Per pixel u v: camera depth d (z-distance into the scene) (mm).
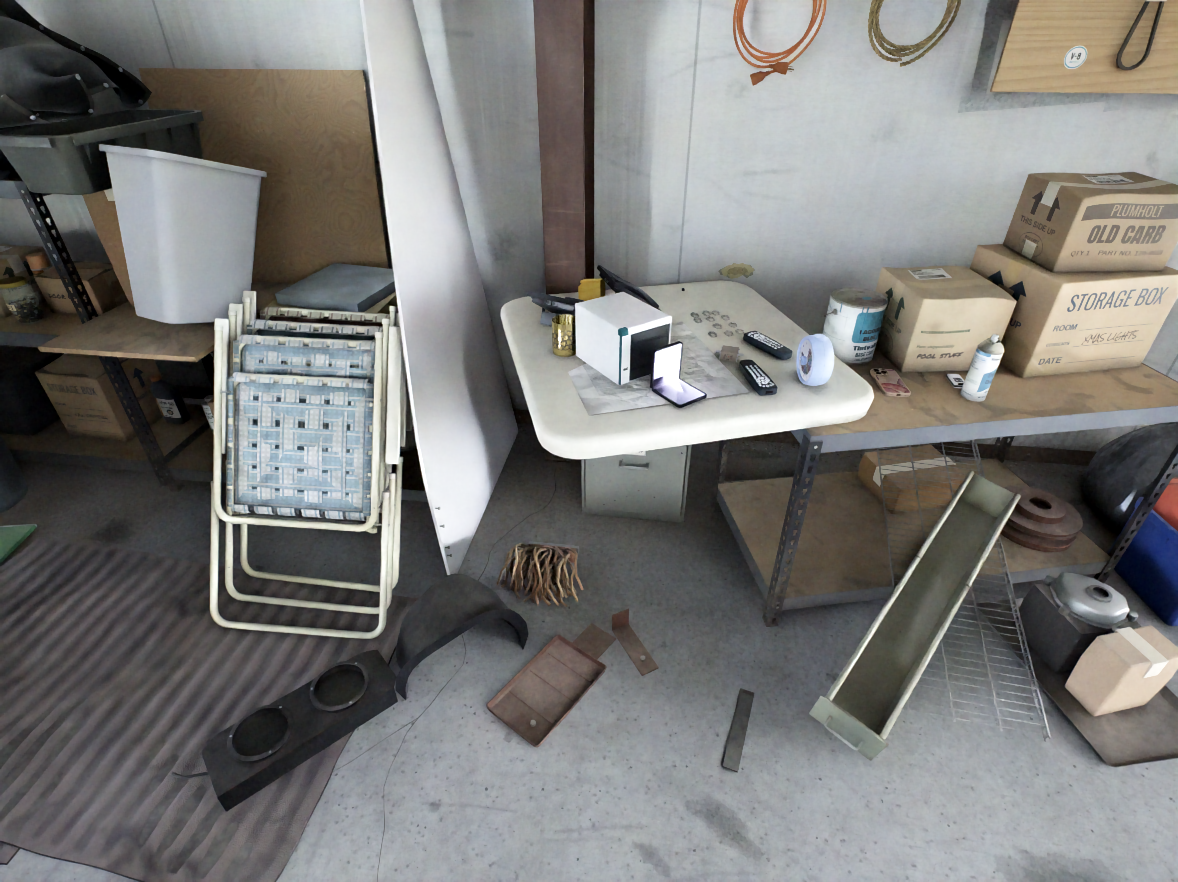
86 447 2691
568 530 2429
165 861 1473
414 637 1836
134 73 2426
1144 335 1889
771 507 2357
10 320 2422
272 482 1987
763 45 2100
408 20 2053
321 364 1980
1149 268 1805
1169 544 2035
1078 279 1762
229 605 2114
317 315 2090
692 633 2024
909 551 2162
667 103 2232
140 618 2066
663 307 2170
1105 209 1707
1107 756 1683
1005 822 1549
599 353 1739
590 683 1869
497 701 1819
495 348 2735
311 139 2424
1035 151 2151
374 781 1634
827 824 1546
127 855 1486
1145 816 1560
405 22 2032
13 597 2132
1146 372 1931
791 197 2344
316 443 1964
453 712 1796
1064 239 1758
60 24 2365
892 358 1975
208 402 2481
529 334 1984
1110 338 1872
